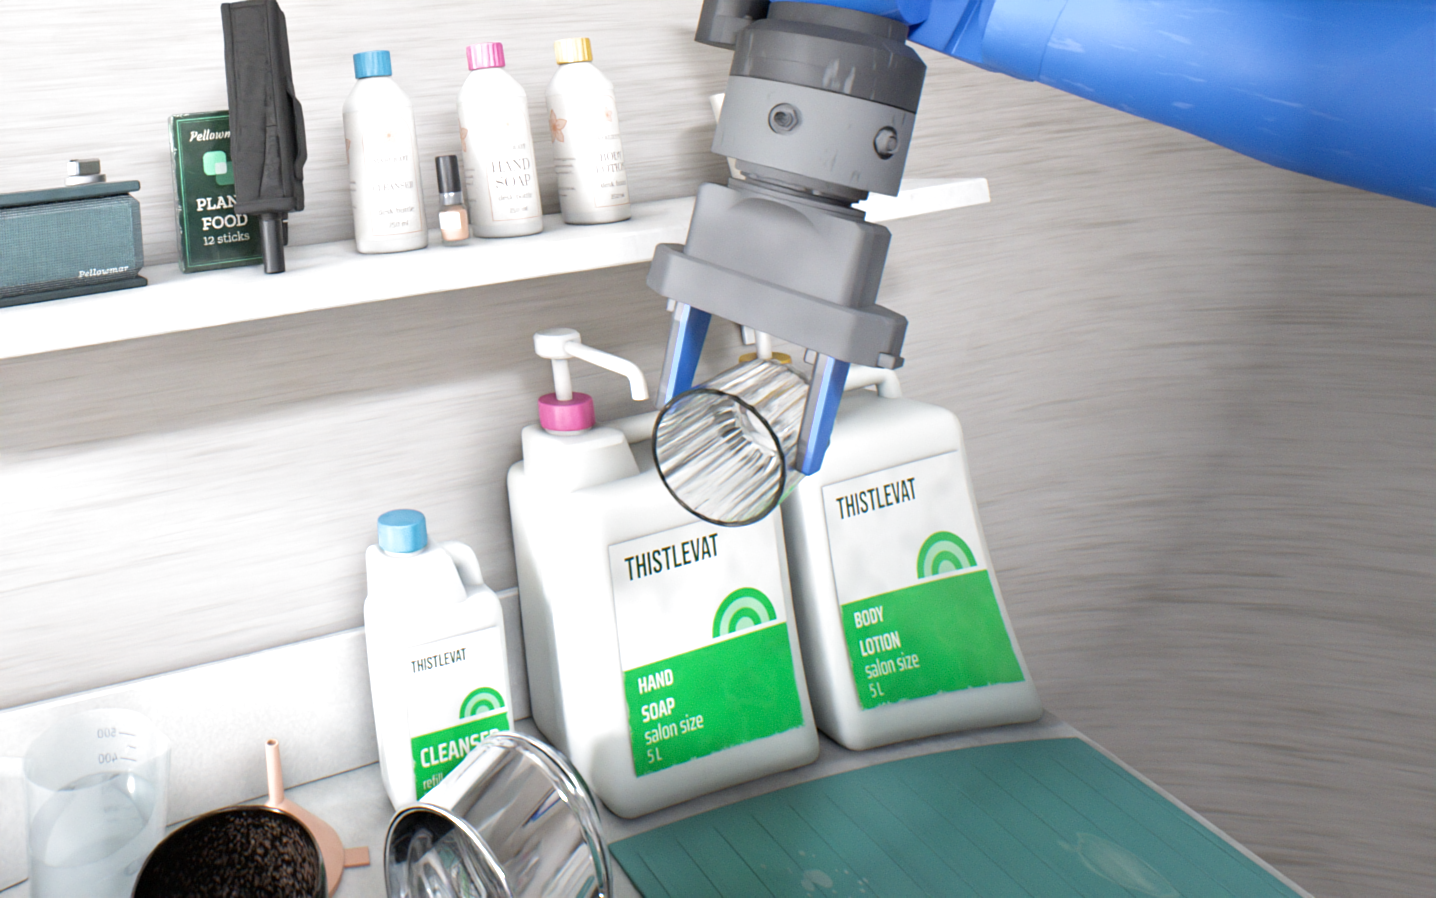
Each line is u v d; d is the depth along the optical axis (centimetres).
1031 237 106.4
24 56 79.0
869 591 75.7
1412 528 110.9
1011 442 101.3
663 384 49.9
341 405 81.9
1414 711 106.2
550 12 93.3
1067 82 39.6
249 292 61.3
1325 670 105.1
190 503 77.4
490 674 70.9
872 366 42.8
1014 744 76.2
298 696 76.2
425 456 83.3
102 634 74.0
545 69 92.3
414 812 60.4
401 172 71.4
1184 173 114.1
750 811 68.7
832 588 75.0
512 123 74.6
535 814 57.4
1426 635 108.4
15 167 77.5
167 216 80.2
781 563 74.1
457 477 83.8
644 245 69.7
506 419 85.9
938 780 72.2
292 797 74.0
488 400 85.7
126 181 66.8
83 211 65.3
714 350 92.8
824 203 44.8
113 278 65.9
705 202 48.7
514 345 87.1
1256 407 110.1
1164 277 110.7
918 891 64.7
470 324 86.3
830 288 44.0
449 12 90.3
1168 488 105.4
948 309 101.6
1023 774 73.8
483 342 86.3
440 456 83.7
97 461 75.9
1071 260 107.6
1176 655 101.6
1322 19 34.6
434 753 69.0
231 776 73.9
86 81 80.0
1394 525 110.5
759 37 47.0
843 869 65.2
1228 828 99.1
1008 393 102.2
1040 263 106.2
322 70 86.0
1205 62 35.7
